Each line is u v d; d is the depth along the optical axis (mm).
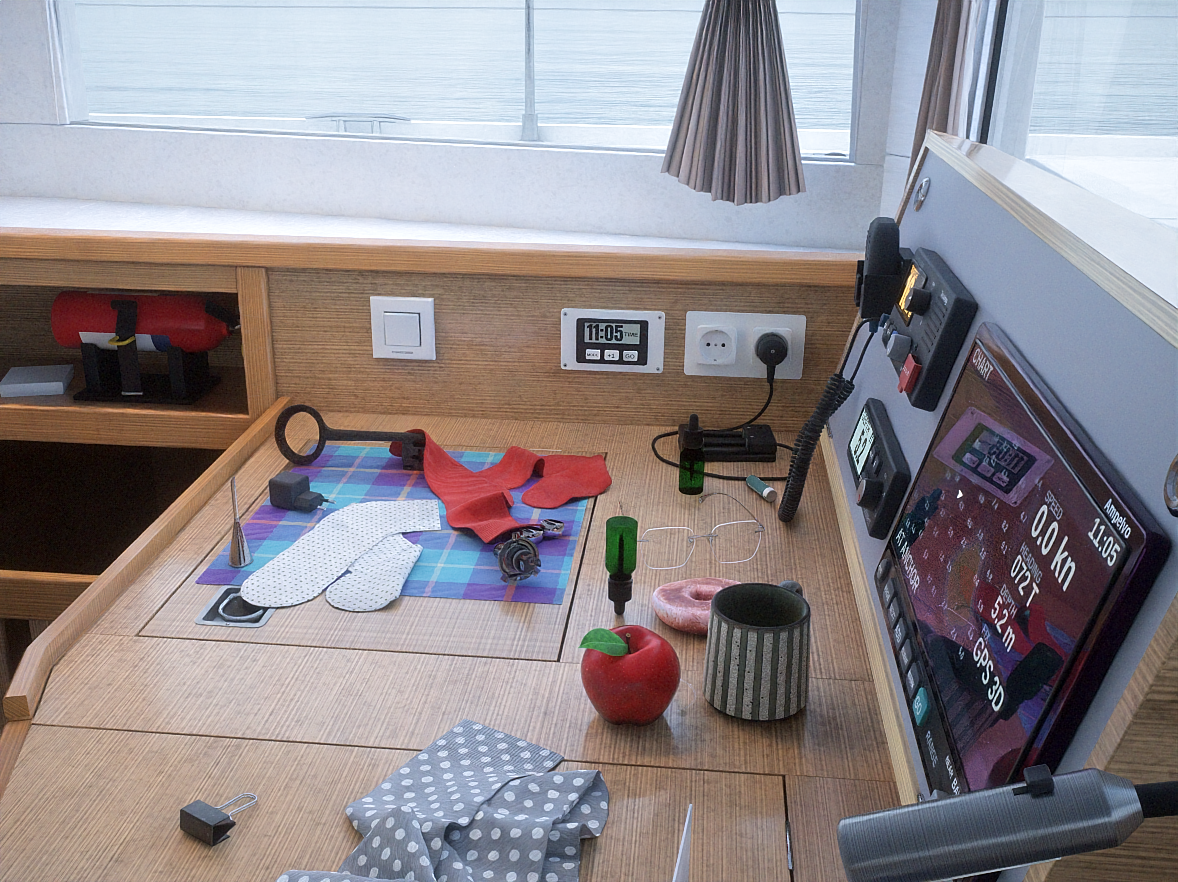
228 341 1945
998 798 492
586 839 836
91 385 1802
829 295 1522
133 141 1920
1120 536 588
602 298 1552
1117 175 2490
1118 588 577
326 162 1843
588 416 1610
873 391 1252
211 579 1186
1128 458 635
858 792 888
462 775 897
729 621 943
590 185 1744
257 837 835
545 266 1528
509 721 967
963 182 1146
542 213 1777
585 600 1156
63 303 1779
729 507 1362
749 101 1598
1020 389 790
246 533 1283
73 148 1954
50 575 1494
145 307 1767
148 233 1590
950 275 1062
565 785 871
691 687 1017
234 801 863
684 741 945
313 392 1637
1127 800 477
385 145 1808
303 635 1089
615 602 1123
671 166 1666
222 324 1780
